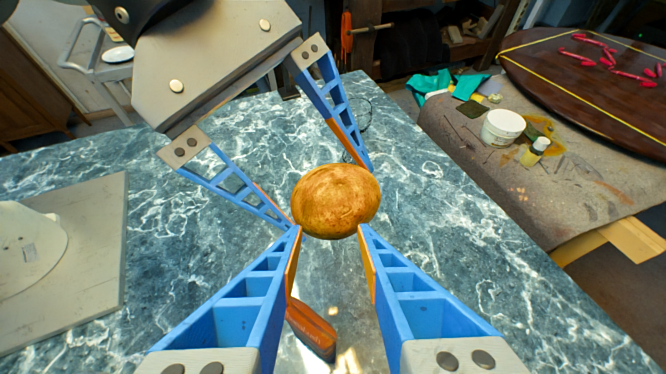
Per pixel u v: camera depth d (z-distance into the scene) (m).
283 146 0.686
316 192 0.152
